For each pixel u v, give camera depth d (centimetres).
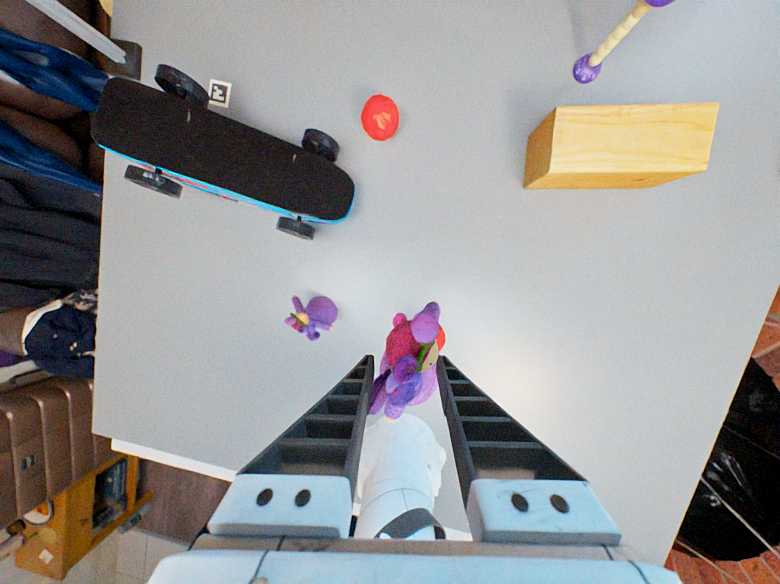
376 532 29.4
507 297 45.8
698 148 32.8
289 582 5.1
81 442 108.8
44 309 78.1
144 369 53.9
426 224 45.5
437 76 42.5
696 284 42.9
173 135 34.7
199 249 49.7
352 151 45.1
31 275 75.9
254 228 48.2
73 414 105.0
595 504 6.7
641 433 46.6
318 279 48.4
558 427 47.8
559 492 7.0
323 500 6.8
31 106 76.4
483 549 6.2
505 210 44.1
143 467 159.8
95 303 81.5
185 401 54.0
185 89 35.8
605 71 40.3
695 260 42.4
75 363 75.4
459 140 43.4
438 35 41.7
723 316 43.1
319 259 47.9
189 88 34.3
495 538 6.3
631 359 45.2
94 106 80.1
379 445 44.2
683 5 38.5
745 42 38.3
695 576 84.3
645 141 33.2
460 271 45.9
